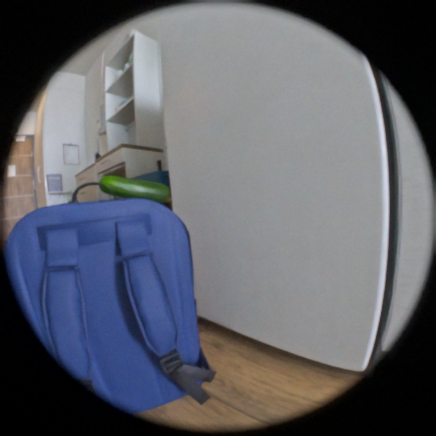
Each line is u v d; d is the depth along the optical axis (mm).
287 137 363
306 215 360
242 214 450
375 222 290
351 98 284
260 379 399
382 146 270
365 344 310
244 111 412
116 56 1553
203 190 519
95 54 2238
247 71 393
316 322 369
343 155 307
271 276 423
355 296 319
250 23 366
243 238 457
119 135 1833
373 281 299
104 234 281
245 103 408
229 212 473
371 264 299
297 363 430
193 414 319
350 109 288
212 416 313
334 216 330
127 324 304
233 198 460
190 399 357
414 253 267
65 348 208
